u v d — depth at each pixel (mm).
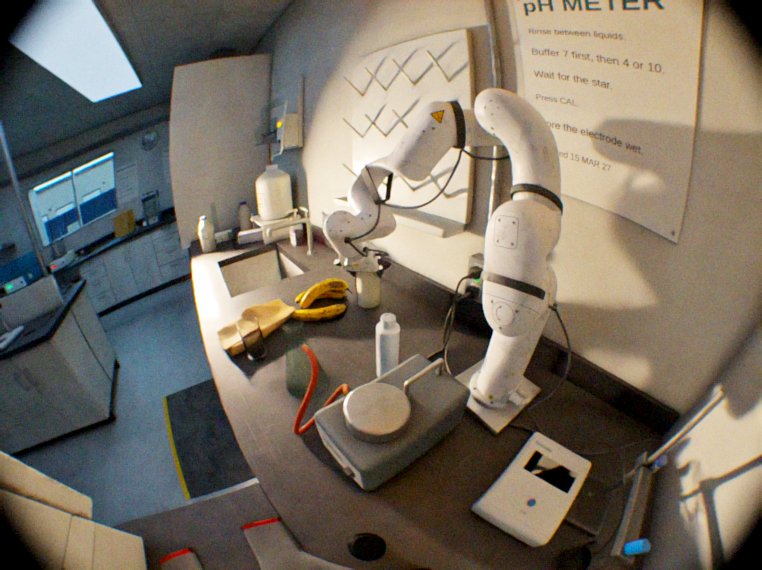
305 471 389
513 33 348
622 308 408
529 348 433
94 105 911
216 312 833
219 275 1089
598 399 467
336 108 979
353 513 317
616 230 384
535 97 411
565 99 356
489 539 242
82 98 683
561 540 188
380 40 653
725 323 157
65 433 525
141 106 1704
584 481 275
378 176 571
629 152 290
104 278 1916
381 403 372
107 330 1800
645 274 342
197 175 1423
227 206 1681
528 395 518
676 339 276
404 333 767
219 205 1634
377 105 764
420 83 606
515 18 314
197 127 1257
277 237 1448
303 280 1045
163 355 1705
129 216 2216
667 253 281
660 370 315
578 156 398
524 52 361
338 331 773
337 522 297
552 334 588
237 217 1768
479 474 376
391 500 344
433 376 456
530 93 415
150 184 2478
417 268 926
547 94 384
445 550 238
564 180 449
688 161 174
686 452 159
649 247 321
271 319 769
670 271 281
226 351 666
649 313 344
